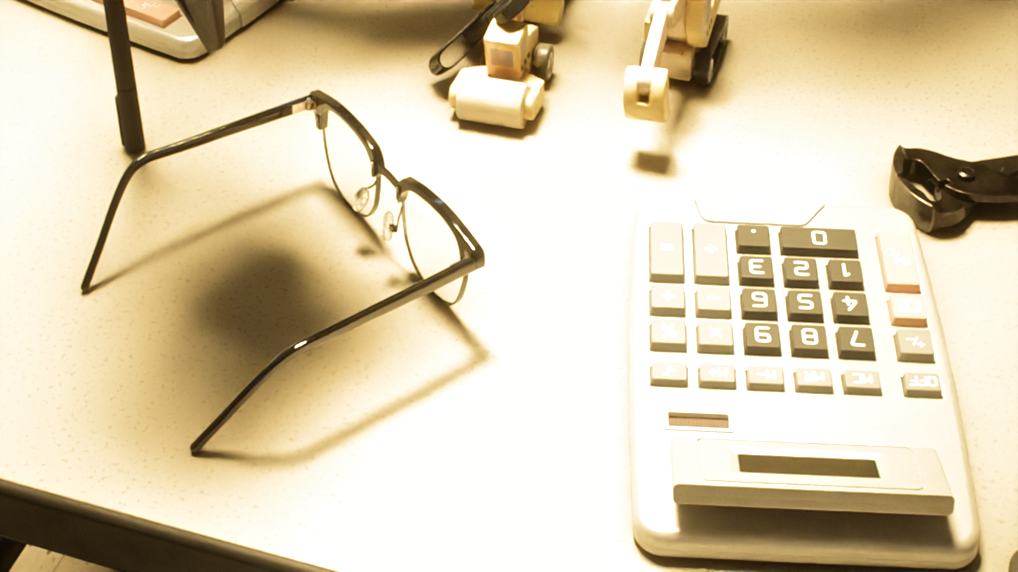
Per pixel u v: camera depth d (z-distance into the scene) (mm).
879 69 813
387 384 636
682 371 616
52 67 826
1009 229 708
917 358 622
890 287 655
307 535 575
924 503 546
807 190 733
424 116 784
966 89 798
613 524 577
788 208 700
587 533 574
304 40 842
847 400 607
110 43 732
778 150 758
